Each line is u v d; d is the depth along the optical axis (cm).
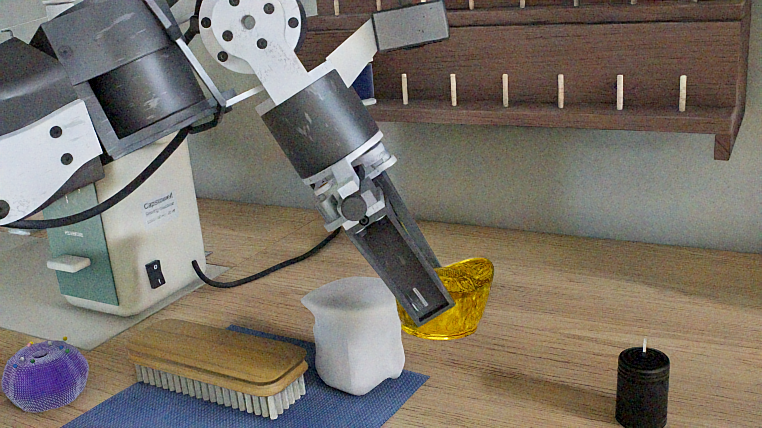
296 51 44.9
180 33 38.2
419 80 76.5
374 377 58.8
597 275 78.0
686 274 76.5
